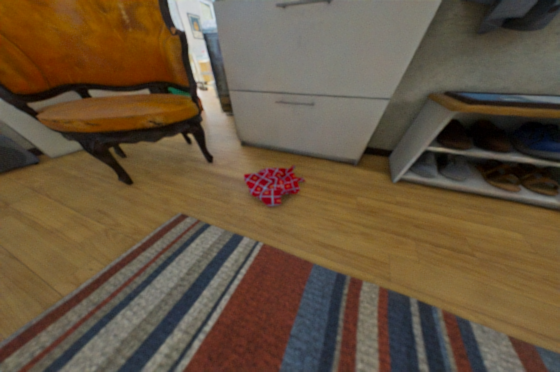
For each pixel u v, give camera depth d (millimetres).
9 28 616
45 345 342
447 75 729
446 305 408
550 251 529
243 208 686
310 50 665
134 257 501
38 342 346
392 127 957
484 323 379
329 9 566
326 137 911
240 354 335
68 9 706
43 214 655
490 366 320
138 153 1119
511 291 434
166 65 814
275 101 873
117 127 594
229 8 666
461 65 693
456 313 395
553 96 621
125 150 1159
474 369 317
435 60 710
